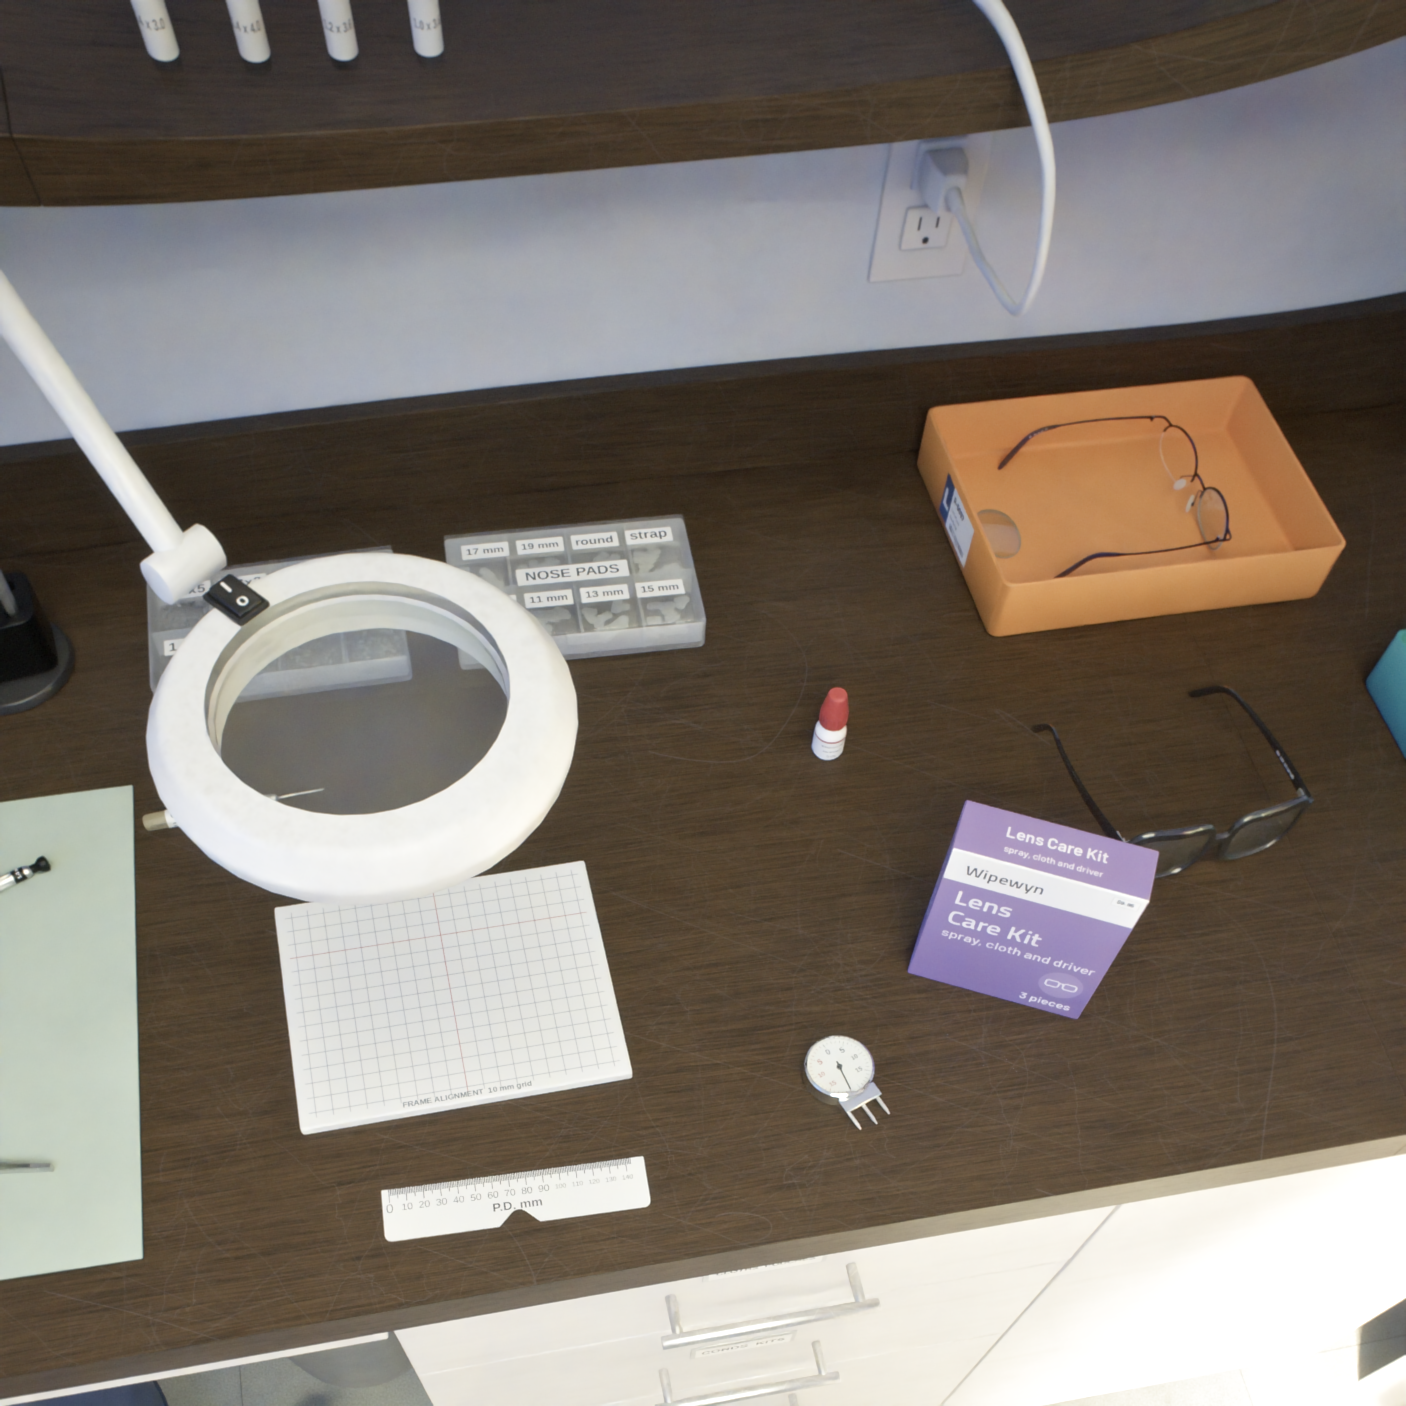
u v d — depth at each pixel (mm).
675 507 1028
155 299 861
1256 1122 829
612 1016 838
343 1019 831
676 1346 910
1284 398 1076
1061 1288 1106
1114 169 906
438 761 923
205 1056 827
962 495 976
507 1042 828
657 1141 813
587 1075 821
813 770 929
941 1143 817
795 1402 1265
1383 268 1016
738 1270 898
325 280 871
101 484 951
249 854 559
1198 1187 844
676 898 884
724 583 997
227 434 936
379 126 623
